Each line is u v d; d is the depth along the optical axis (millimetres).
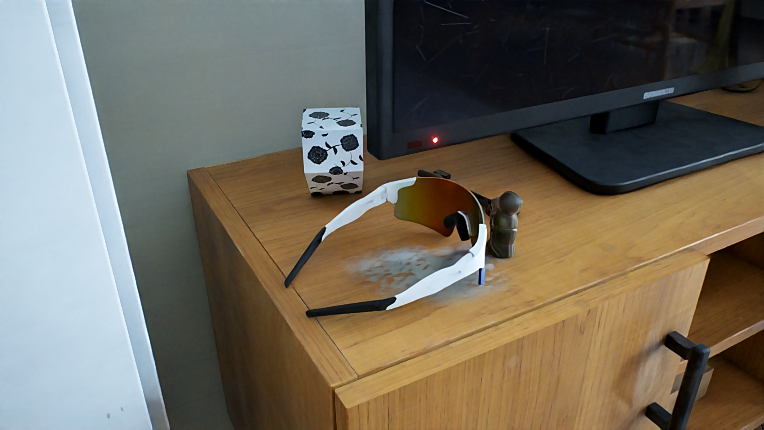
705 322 731
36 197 310
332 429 403
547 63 602
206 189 633
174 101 662
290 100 728
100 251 340
